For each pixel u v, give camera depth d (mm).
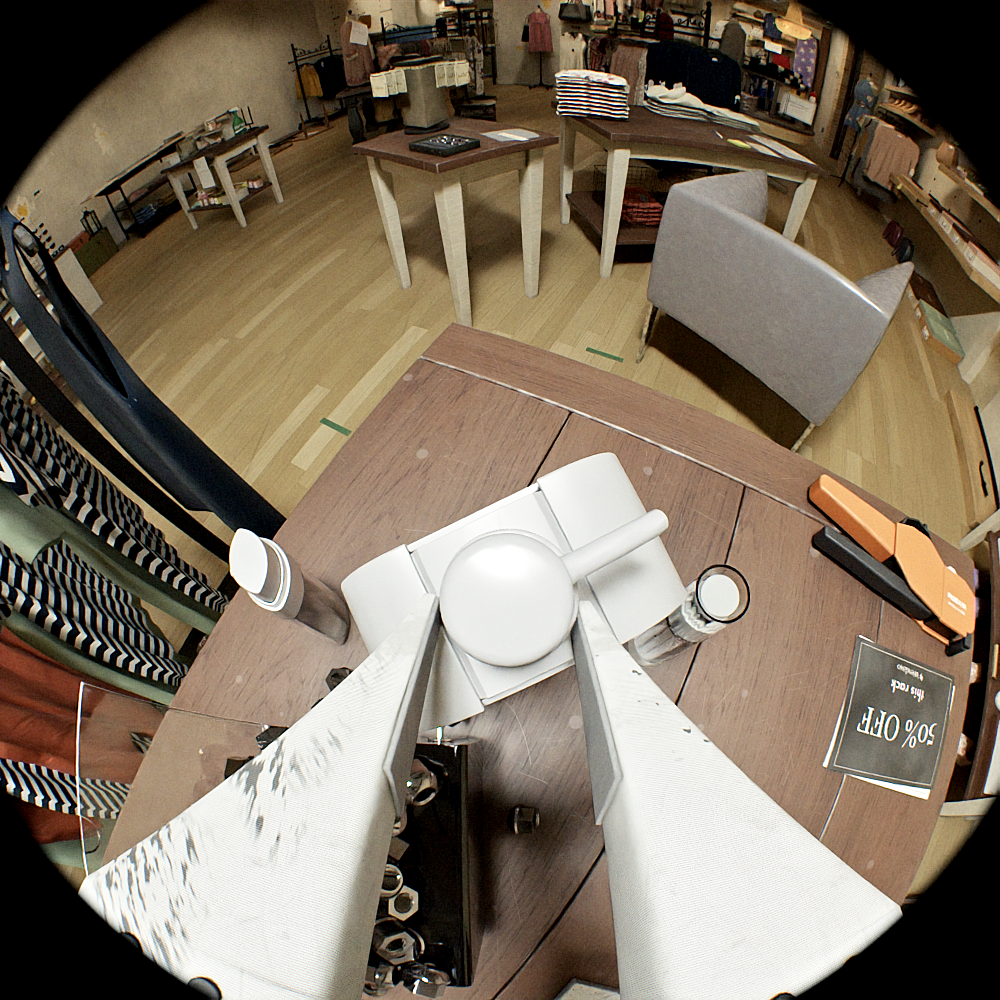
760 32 3753
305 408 1530
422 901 158
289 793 50
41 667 335
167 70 2247
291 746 60
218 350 1780
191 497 651
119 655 381
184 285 2231
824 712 273
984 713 621
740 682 297
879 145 1962
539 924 213
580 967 188
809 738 264
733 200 987
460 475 403
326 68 4008
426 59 967
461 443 420
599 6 3434
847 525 340
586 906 219
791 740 267
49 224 2252
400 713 73
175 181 2343
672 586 134
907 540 306
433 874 167
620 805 57
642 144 1270
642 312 1720
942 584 278
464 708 122
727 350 1162
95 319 2300
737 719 283
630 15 3532
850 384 866
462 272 1430
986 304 1257
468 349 486
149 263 2638
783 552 348
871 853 191
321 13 3268
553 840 249
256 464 1416
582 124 1467
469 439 422
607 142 1337
